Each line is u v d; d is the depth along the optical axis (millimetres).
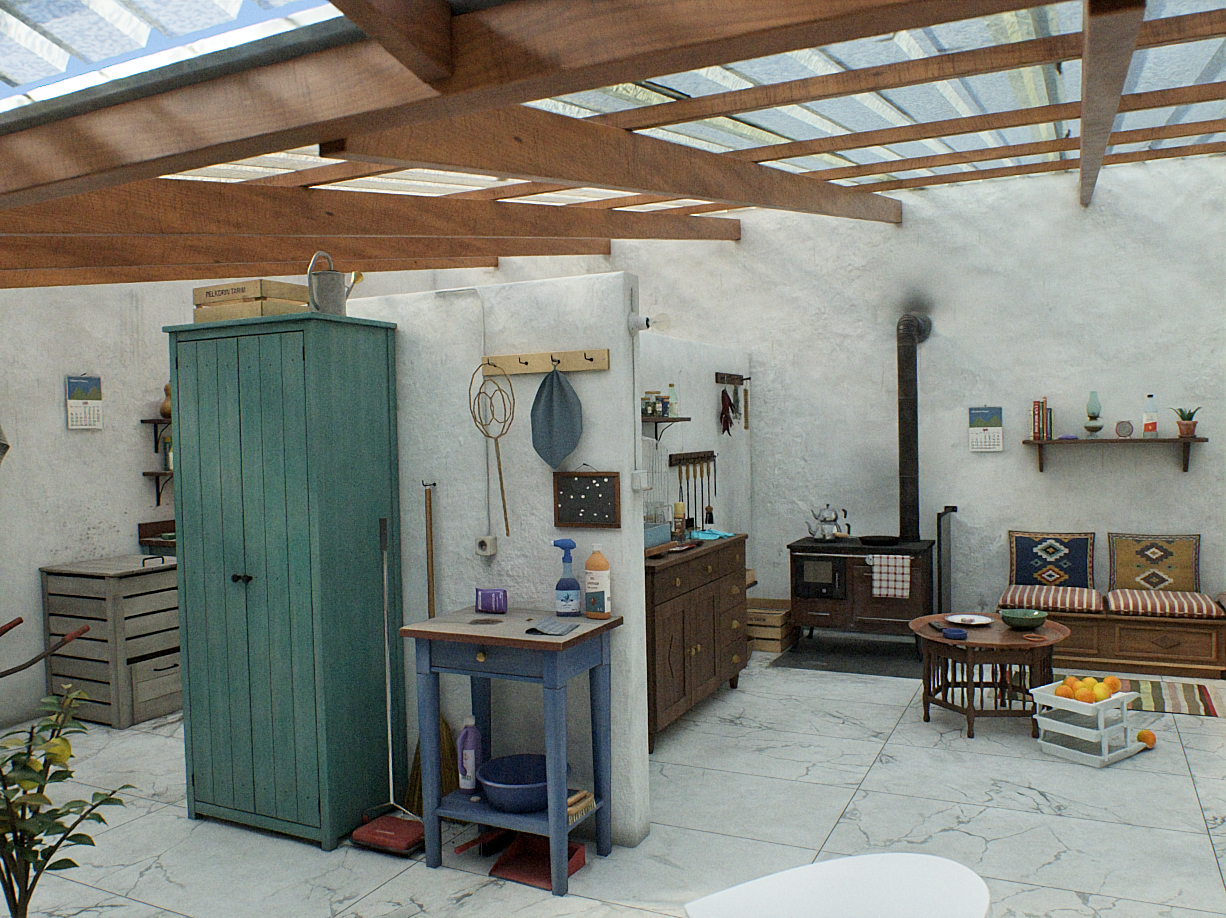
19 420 4859
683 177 2858
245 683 3437
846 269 6552
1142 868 3014
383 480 3578
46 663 4954
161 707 4943
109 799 1907
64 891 3016
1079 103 3022
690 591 4540
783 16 1147
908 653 5959
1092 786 3713
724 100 2392
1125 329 5826
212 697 3514
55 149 1740
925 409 6359
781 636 6075
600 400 3274
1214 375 5626
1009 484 6149
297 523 3300
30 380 4912
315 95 1466
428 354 3576
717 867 3123
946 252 6265
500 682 3490
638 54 1230
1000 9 1100
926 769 3958
